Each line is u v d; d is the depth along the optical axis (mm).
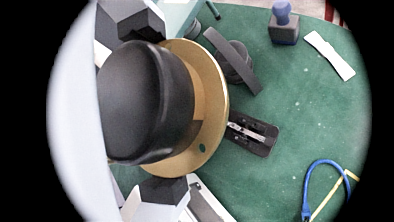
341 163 192
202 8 423
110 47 536
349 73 204
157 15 62
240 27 337
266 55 290
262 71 288
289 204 217
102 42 506
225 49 207
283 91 260
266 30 301
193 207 207
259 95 281
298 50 259
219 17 370
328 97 220
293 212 211
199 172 313
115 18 57
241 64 206
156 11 61
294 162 228
